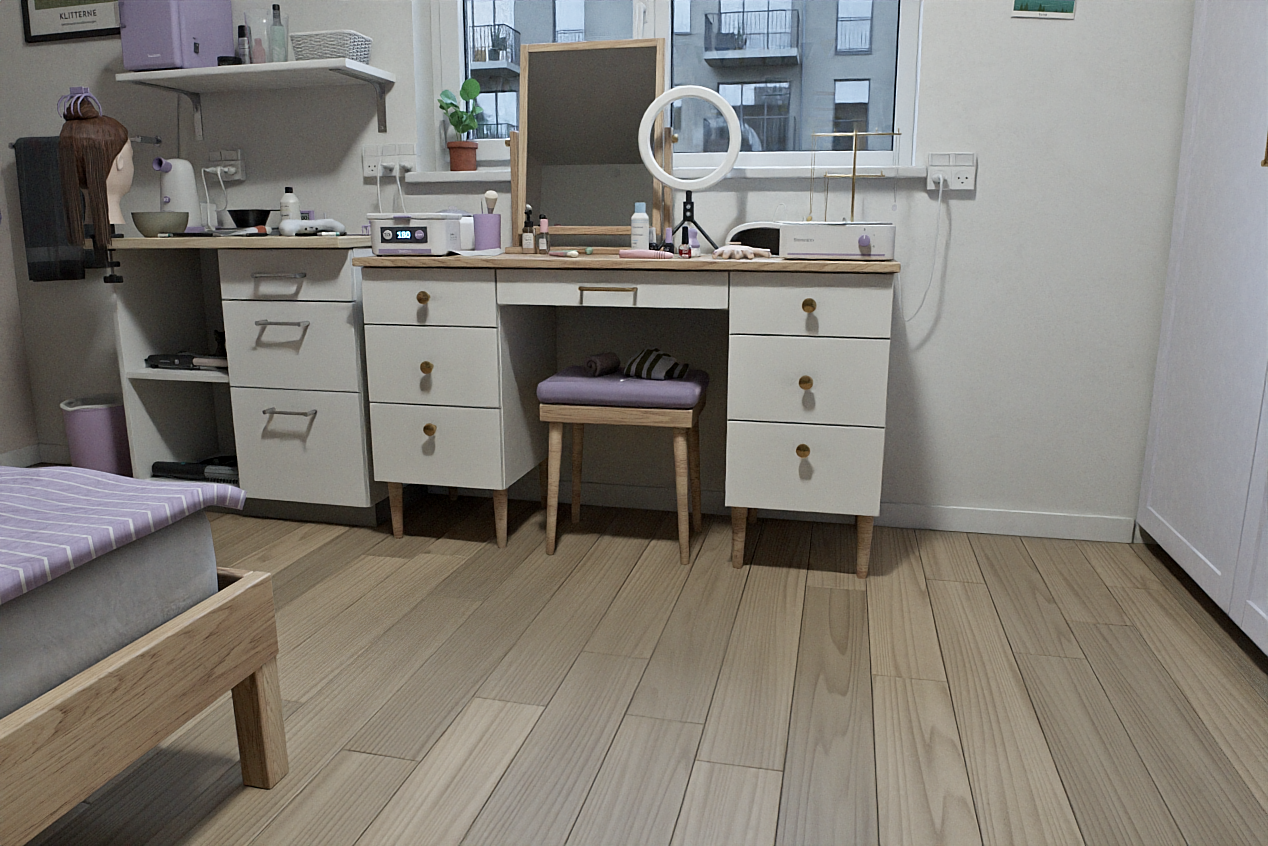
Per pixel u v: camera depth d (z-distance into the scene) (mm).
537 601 1959
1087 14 2085
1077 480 2318
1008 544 2310
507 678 1621
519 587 2035
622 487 2603
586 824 1219
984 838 1184
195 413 2780
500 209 2522
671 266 1963
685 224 2412
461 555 2233
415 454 2233
